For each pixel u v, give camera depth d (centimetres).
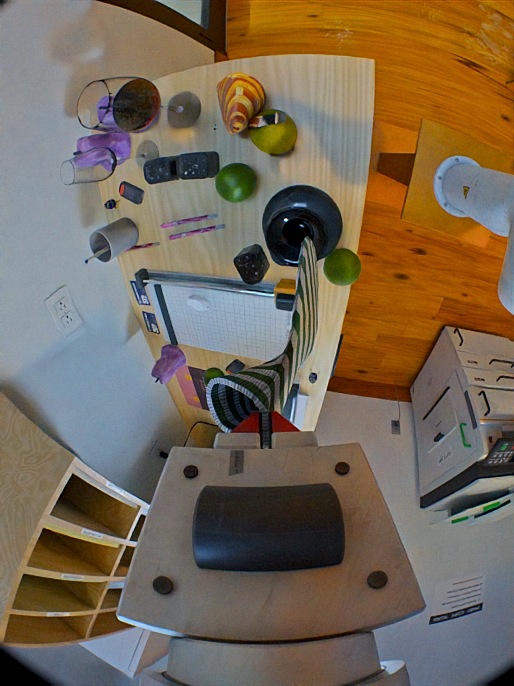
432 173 35.7
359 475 8.5
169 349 75.4
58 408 45.8
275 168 39.2
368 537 5.8
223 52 72.7
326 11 51.1
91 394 57.5
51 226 38.2
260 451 10.1
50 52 14.9
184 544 5.7
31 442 23.2
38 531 14.3
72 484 37.6
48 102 23.5
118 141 36.7
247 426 13.3
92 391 57.9
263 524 5.6
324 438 157.3
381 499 7.2
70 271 46.5
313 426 87.7
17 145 22.4
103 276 57.7
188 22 43.9
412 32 47.0
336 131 32.6
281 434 11.9
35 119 23.1
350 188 38.3
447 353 127.2
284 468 9.1
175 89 31.5
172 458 9.4
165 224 50.5
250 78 25.0
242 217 46.7
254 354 67.7
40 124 24.9
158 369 70.8
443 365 129.8
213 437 118.4
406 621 53.9
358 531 6.1
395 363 174.4
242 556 5.0
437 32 41.2
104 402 62.8
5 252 28.5
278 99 31.0
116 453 67.7
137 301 69.4
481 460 74.0
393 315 150.5
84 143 30.7
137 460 79.3
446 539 89.8
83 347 53.9
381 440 152.8
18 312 34.0
